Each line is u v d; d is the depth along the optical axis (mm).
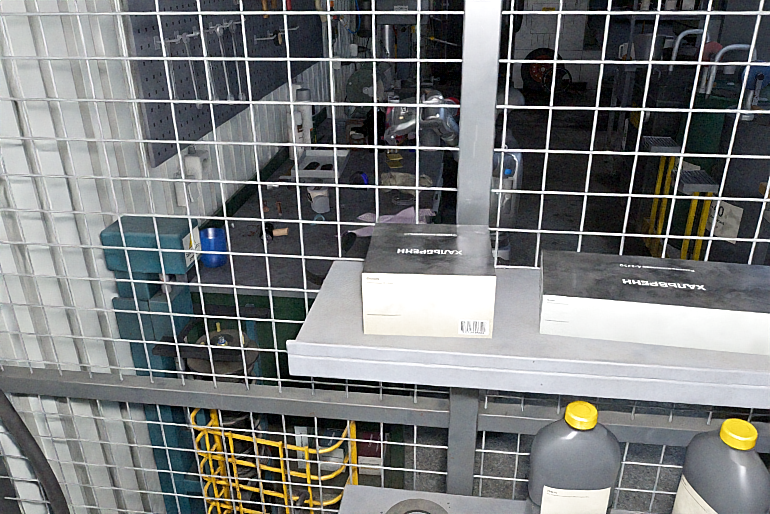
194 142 789
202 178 1901
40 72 1265
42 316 1288
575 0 8378
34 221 1244
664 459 2383
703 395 580
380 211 2241
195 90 1784
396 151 2759
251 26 2300
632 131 4461
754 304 612
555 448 742
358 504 942
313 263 1869
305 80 3161
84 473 1463
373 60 718
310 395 936
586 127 6937
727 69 4224
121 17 1514
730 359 608
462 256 659
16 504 1155
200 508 1661
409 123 1794
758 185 2801
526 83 8622
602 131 6774
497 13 667
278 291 1741
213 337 1422
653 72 4196
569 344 635
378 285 632
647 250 4057
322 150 2851
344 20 3487
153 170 1702
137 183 1623
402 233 715
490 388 608
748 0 4274
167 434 1503
